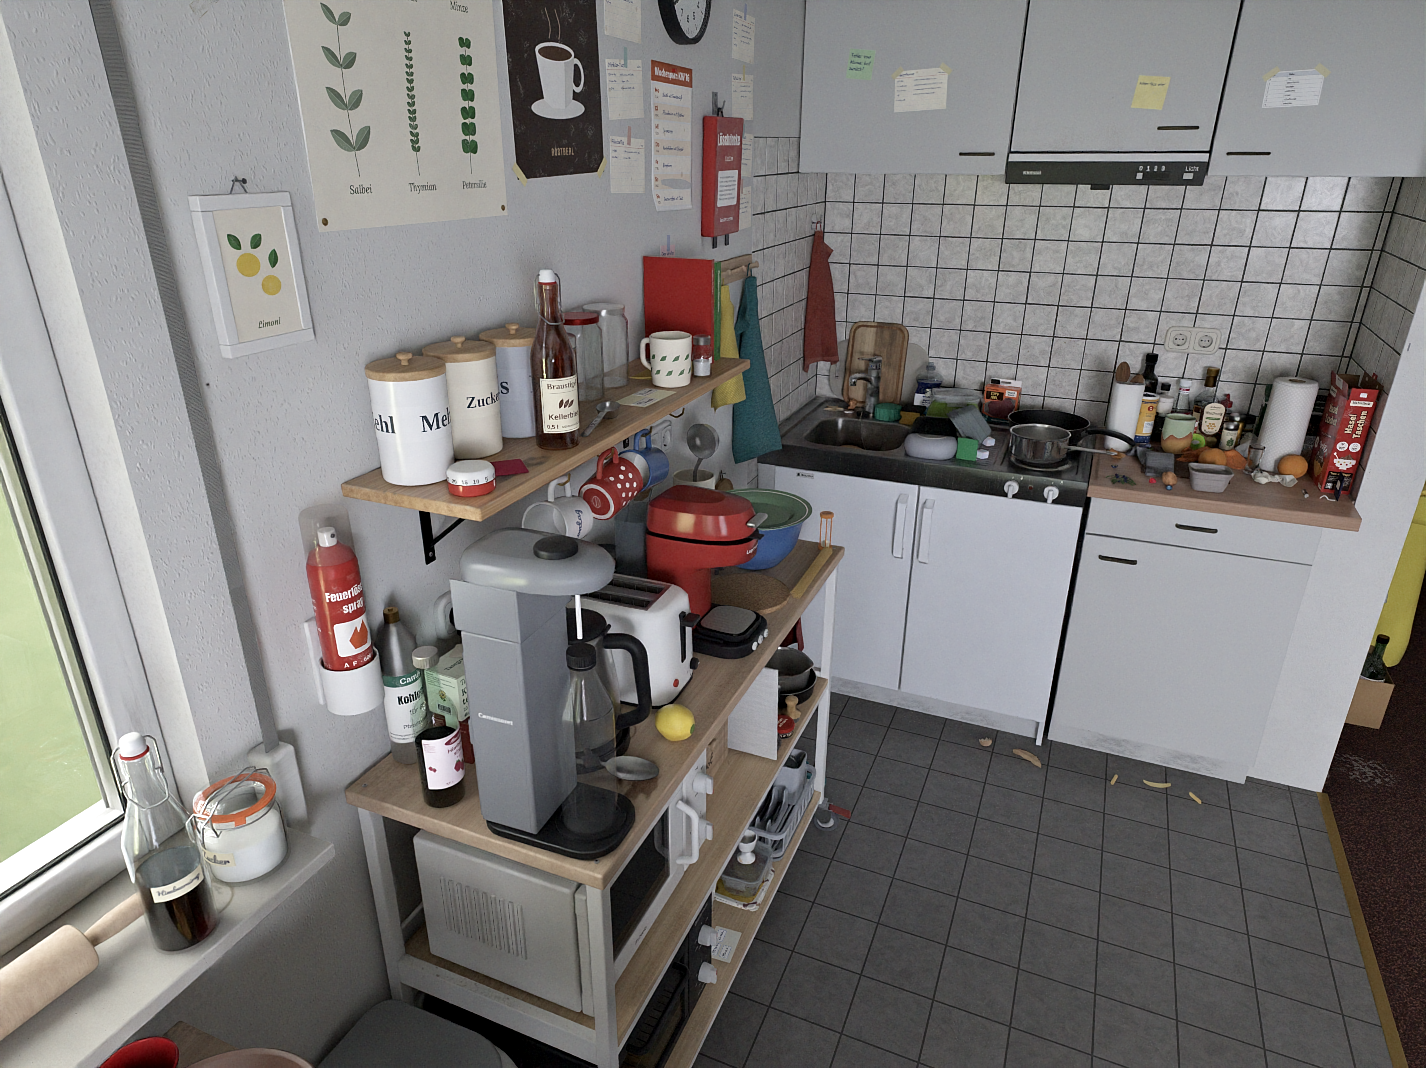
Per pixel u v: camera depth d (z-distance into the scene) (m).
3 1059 0.925
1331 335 2.714
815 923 2.256
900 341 3.195
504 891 1.397
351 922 1.475
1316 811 2.643
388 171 1.286
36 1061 0.922
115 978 1.011
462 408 1.358
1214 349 2.838
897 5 2.569
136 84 0.954
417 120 1.322
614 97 1.800
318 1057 1.456
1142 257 2.833
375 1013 1.500
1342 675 2.577
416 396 1.237
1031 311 3.016
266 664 1.230
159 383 1.027
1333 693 2.604
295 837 1.212
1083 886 2.372
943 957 2.164
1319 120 2.295
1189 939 2.218
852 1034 1.978
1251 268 2.732
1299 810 2.646
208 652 1.143
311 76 1.144
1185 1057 1.935
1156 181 2.453
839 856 2.467
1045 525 2.634
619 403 1.692
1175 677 2.655
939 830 2.561
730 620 1.784
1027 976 2.116
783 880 2.386
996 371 3.129
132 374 0.998
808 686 2.310
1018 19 2.468
